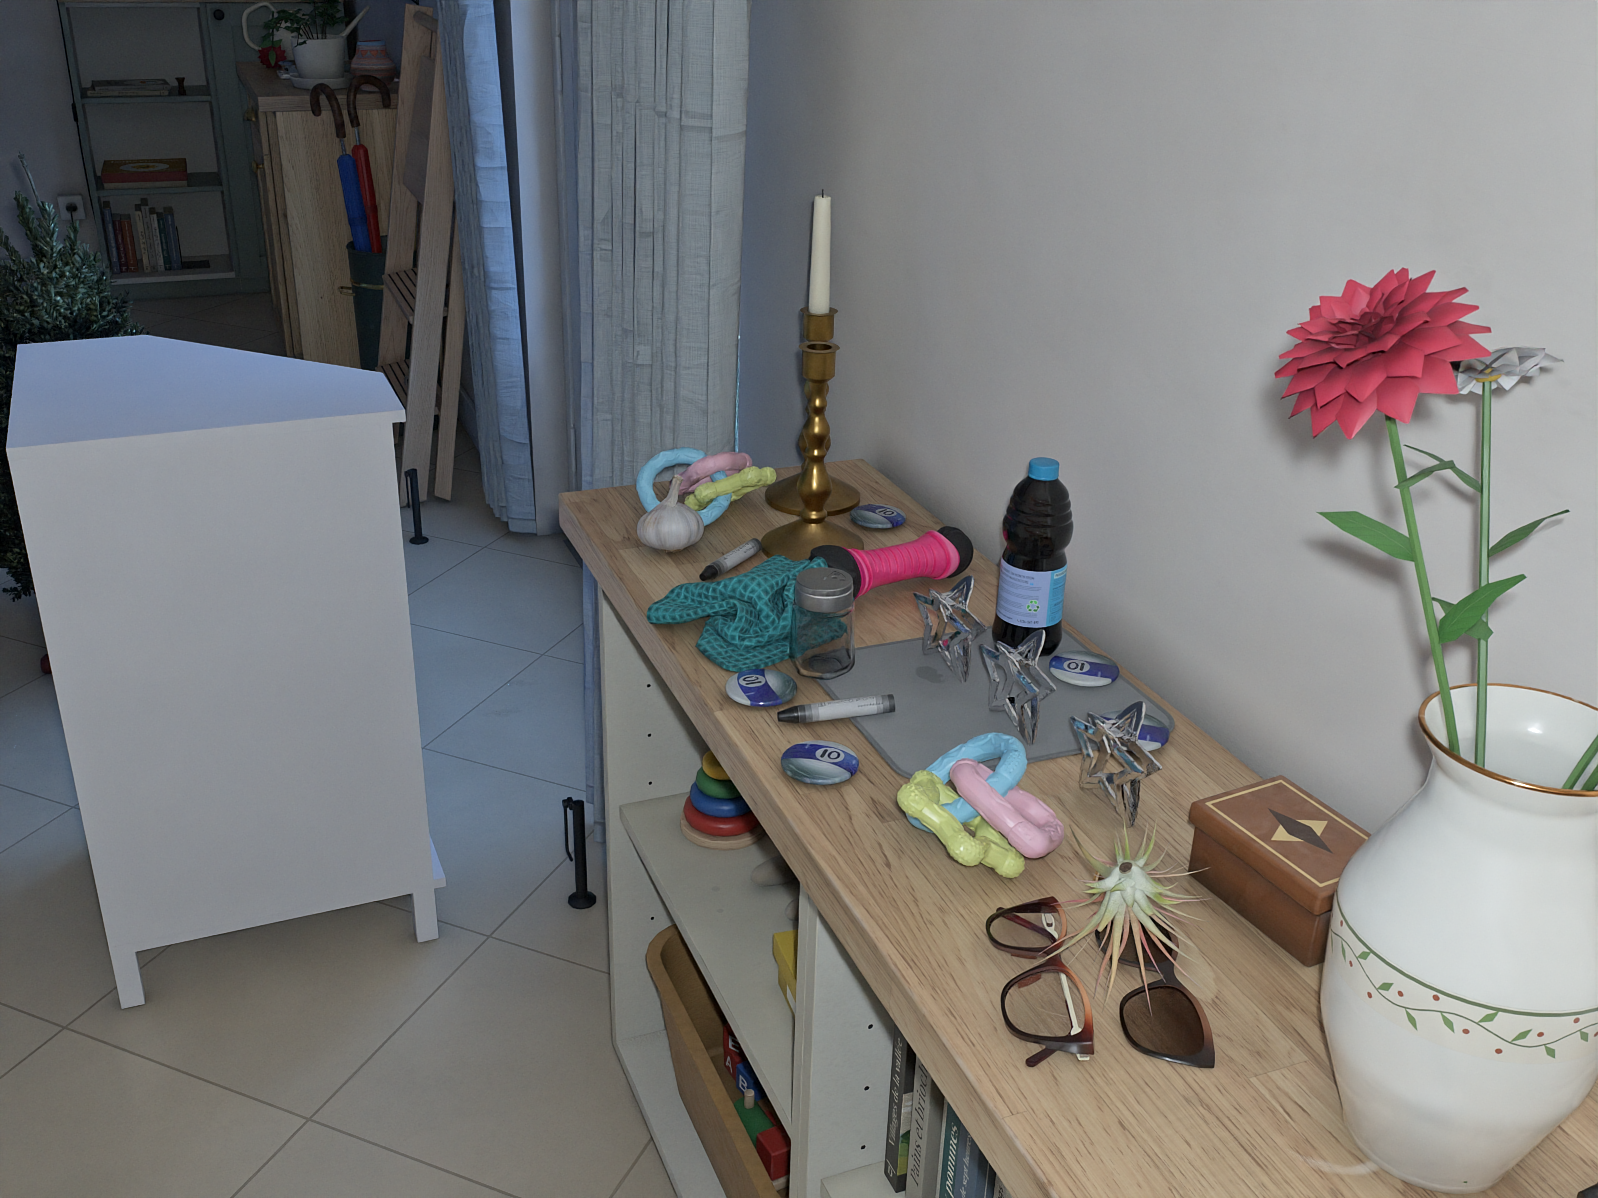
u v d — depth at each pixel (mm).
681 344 1727
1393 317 591
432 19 3489
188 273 5382
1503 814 682
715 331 1650
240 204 5312
